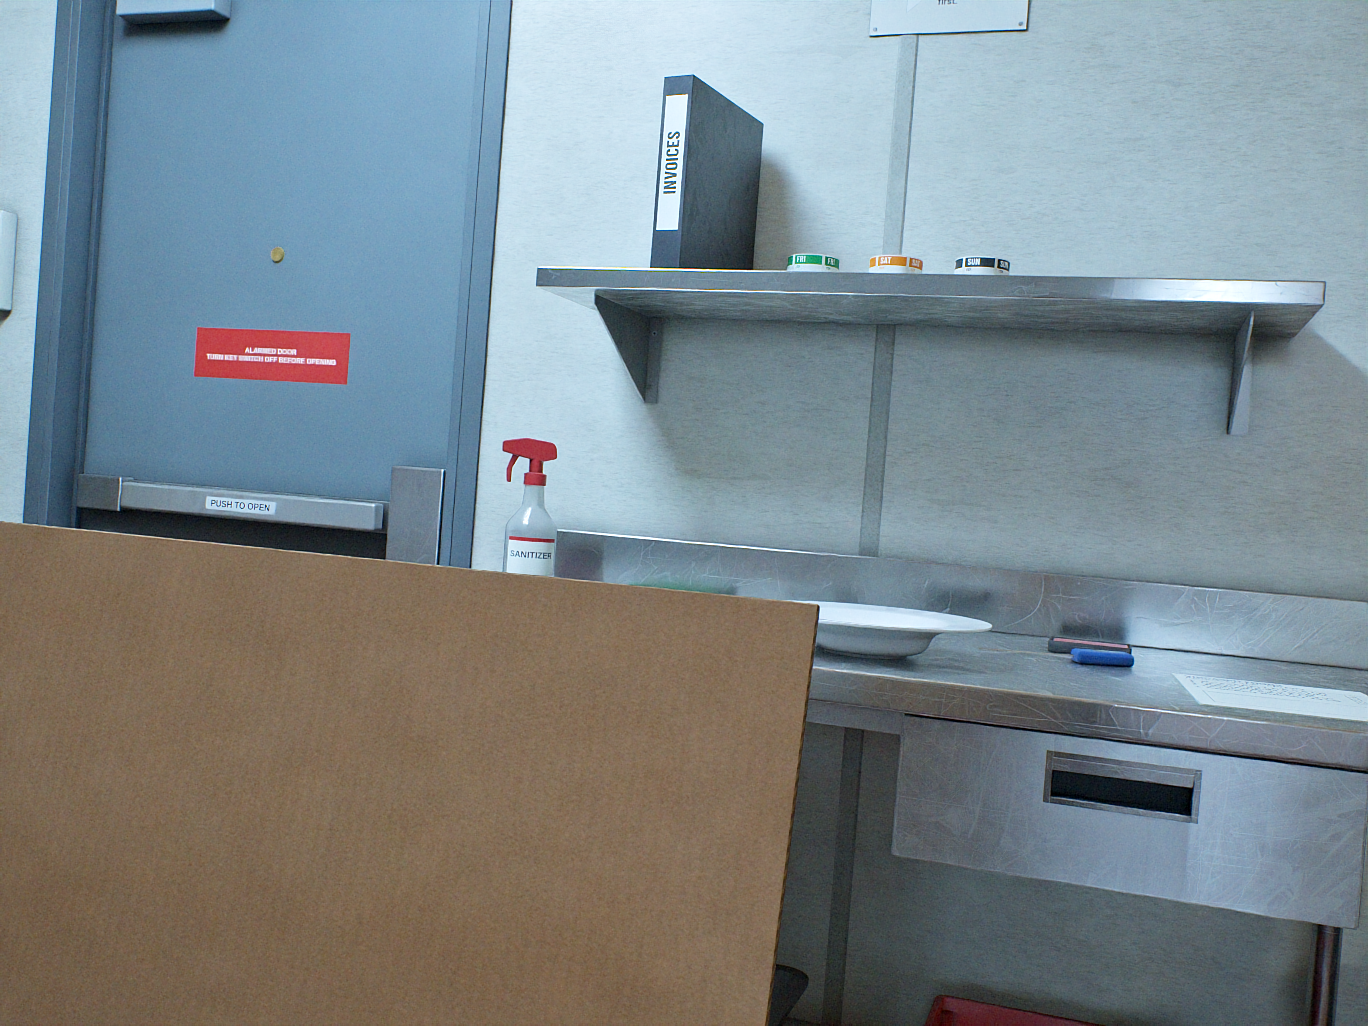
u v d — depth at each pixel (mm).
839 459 2173
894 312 2003
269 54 2622
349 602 492
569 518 2327
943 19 2118
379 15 2542
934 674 1466
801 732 431
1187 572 2000
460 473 2388
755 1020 415
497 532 2372
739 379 2228
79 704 518
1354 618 1898
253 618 503
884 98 2152
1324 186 1943
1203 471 1993
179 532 2684
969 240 2107
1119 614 2000
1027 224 2079
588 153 2320
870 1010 2150
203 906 482
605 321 2084
